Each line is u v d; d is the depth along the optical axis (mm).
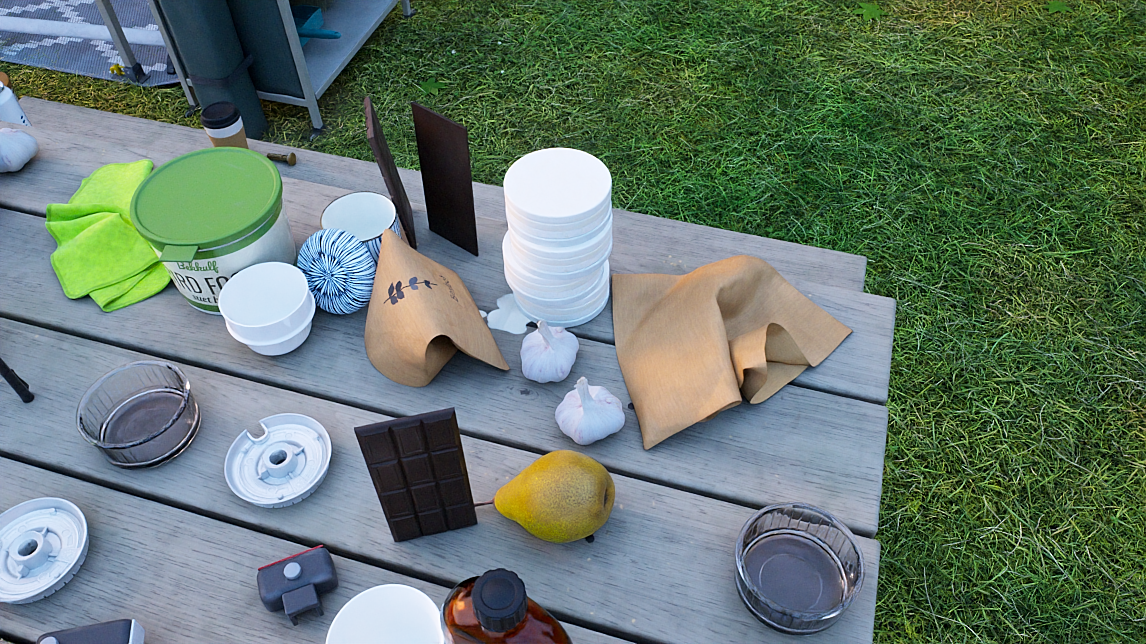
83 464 826
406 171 1558
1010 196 2135
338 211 961
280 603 717
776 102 2367
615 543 764
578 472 725
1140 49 2526
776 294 934
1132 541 1546
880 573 1521
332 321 935
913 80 2450
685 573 745
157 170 922
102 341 937
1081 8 2671
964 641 1436
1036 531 1560
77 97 2471
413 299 831
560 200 823
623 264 982
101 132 1648
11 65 2588
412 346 823
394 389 876
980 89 2417
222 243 858
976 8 2676
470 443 833
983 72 2457
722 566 748
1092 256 2000
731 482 800
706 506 785
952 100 2361
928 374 1793
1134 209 2097
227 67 2146
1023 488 1622
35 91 2497
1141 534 1558
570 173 848
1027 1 2673
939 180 2174
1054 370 1795
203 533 778
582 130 2298
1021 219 2075
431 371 848
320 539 773
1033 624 1451
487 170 2209
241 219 873
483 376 884
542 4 2749
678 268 976
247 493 792
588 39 2616
